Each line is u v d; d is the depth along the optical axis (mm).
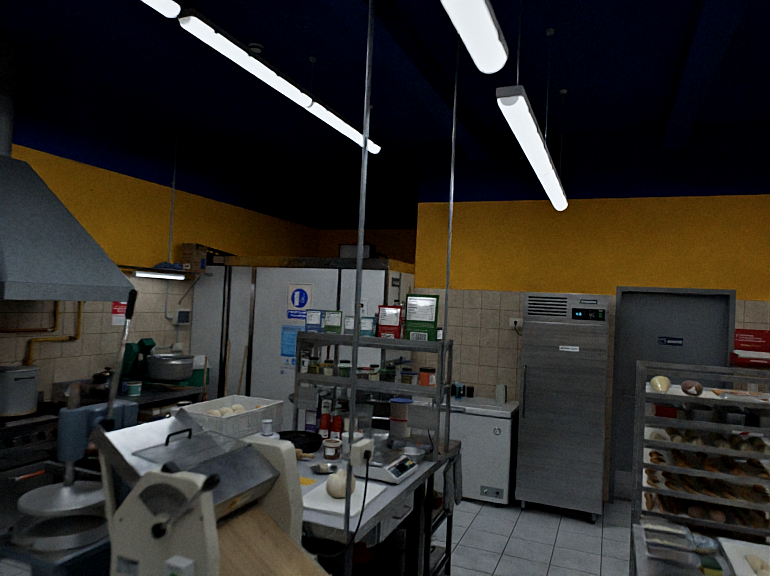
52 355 4749
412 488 2863
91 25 3752
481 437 5063
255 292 5976
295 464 2270
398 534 3562
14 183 3940
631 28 3451
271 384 5851
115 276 4132
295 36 3770
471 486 5079
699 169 5117
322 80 4512
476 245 5881
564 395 4791
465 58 3983
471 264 5893
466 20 1603
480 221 5875
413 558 3162
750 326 4911
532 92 4553
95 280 3935
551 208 5604
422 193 6135
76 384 2324
